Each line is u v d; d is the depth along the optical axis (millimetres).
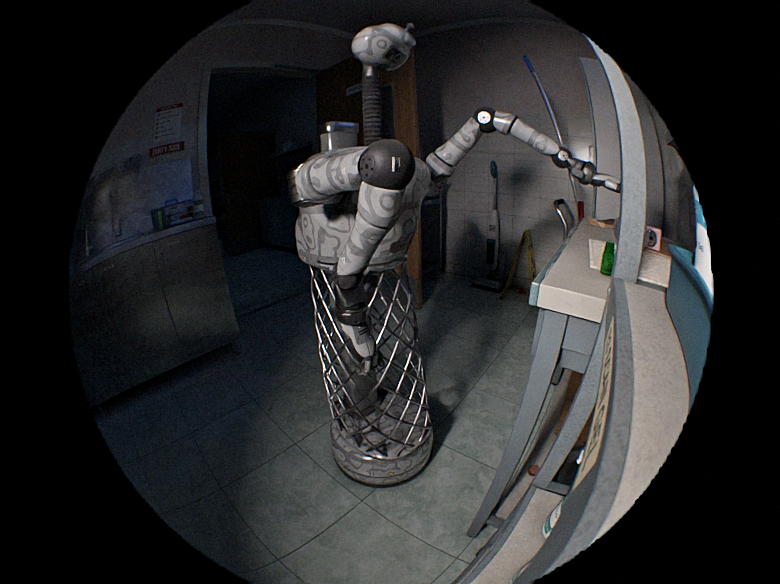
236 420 1163
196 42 1036
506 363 1532
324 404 1306
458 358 1619
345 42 2177
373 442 887
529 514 322
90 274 795
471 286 2637
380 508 793
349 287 491
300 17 1571
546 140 545
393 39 449
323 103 2162
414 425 837
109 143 872
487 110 579
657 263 404
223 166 3774
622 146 183
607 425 85
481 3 1319
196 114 1461
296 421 1193
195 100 1400
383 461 828
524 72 1769
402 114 1734
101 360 886
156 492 619
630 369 108
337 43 2117
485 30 1751
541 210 2192
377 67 535
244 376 1490
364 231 394
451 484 871
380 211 363
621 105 160
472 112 2256
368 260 450
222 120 5761
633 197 195
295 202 499
